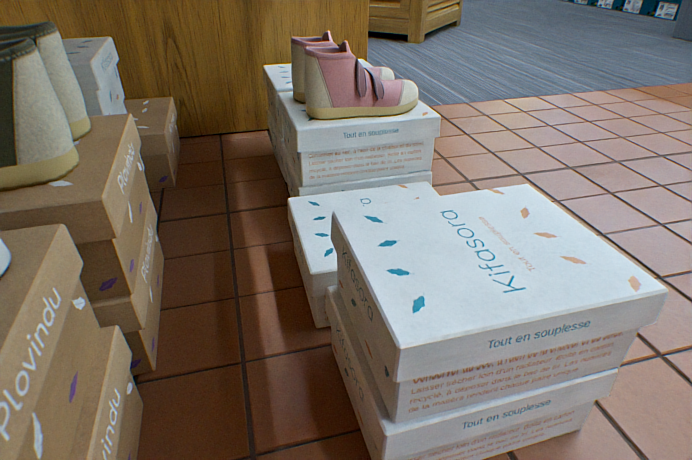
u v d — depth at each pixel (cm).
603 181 82.8
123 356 37.7
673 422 41.8
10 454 21.0
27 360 23.9
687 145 97.0
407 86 61.4
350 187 64.2
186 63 92.4
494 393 33.1
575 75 145.8
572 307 29.6
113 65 61.2
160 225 70.6
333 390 44.8
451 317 28.9
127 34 87.0
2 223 33.9
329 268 47.2
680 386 45.1
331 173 62.3
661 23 232.0
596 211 73.8
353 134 59.5
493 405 33.5
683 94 128.3
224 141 99.4
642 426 41.4
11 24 81.5
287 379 46.0
